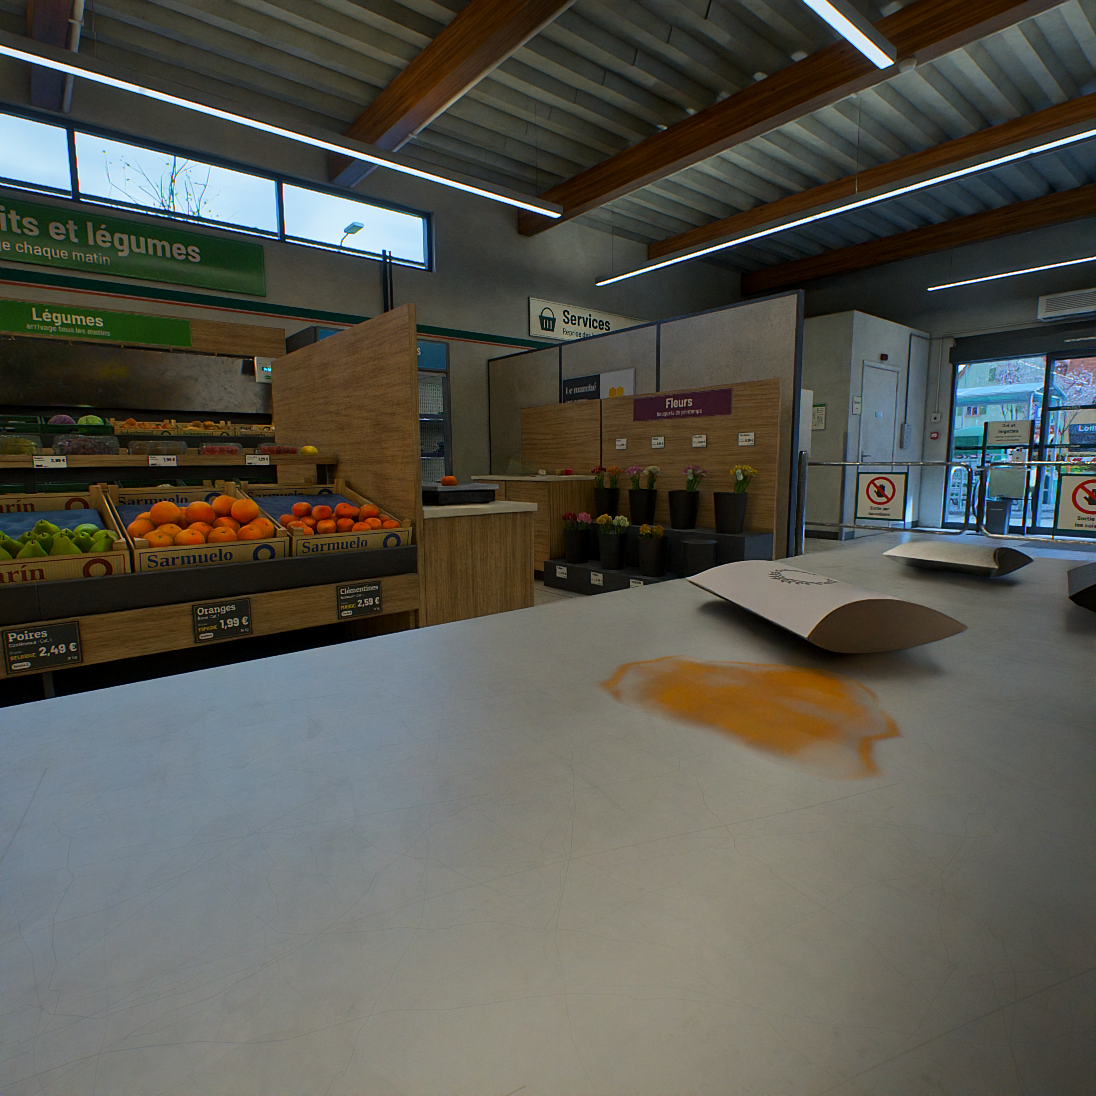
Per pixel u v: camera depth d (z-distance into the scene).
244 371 5.217
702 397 4.514
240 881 0.150
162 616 1.701
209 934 0.133
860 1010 0.113
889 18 3.991
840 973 0.121
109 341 4.419
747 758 0.211
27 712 0.255
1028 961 0.123
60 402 4.532
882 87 4.888
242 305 5.353
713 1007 0.114
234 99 4.880
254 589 1.858
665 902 0.142
